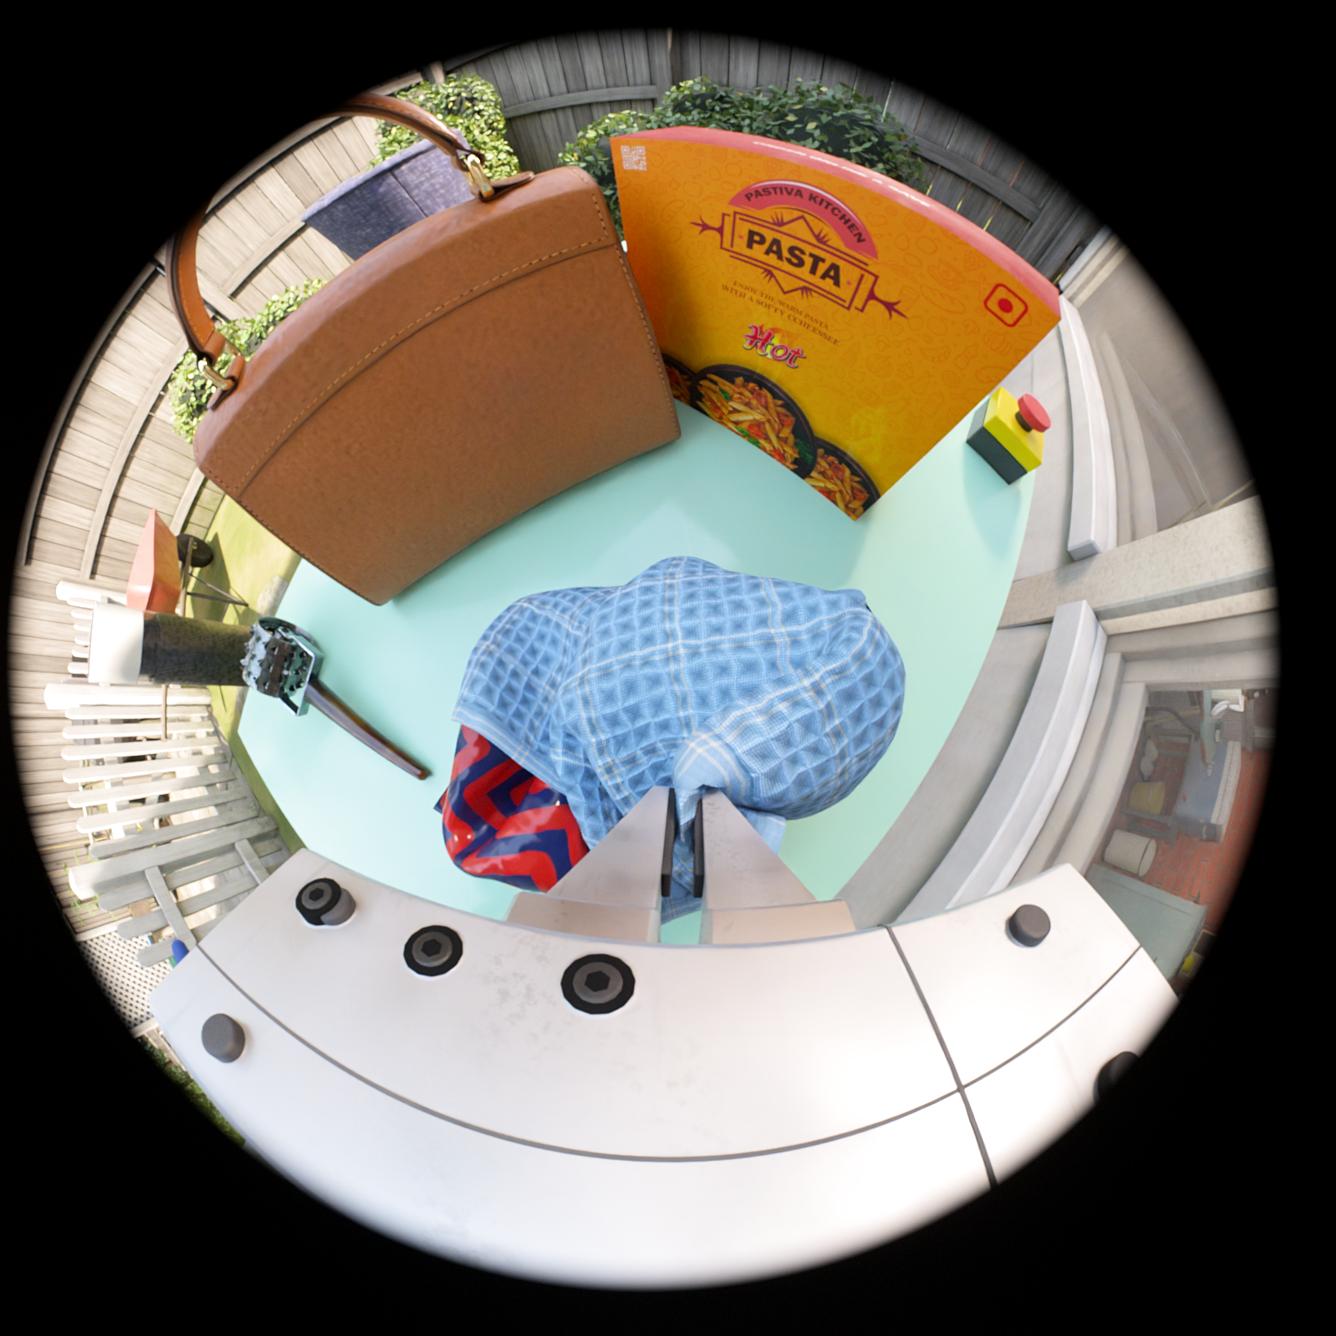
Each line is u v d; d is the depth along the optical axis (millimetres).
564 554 258
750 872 62
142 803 1108
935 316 75
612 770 138
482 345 126
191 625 606
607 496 258
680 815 82
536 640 187
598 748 136
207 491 1184
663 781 147
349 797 261
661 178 74
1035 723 215
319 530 161
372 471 153
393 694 262
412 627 264
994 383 80
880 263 70
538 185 65
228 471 94
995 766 262
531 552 260
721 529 251
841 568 242
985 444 220
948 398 105
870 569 240
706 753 93
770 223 79
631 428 213
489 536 264
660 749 141
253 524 1279
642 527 255
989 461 231
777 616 128
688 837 84
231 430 81
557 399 172
